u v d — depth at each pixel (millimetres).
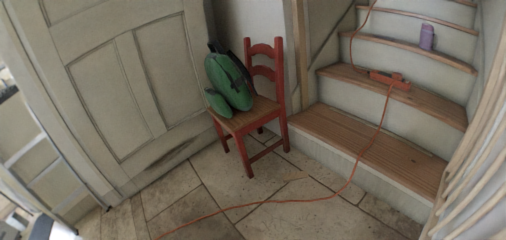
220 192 797
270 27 690
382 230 580
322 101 971
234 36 919
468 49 496
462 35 484
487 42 326
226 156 988
